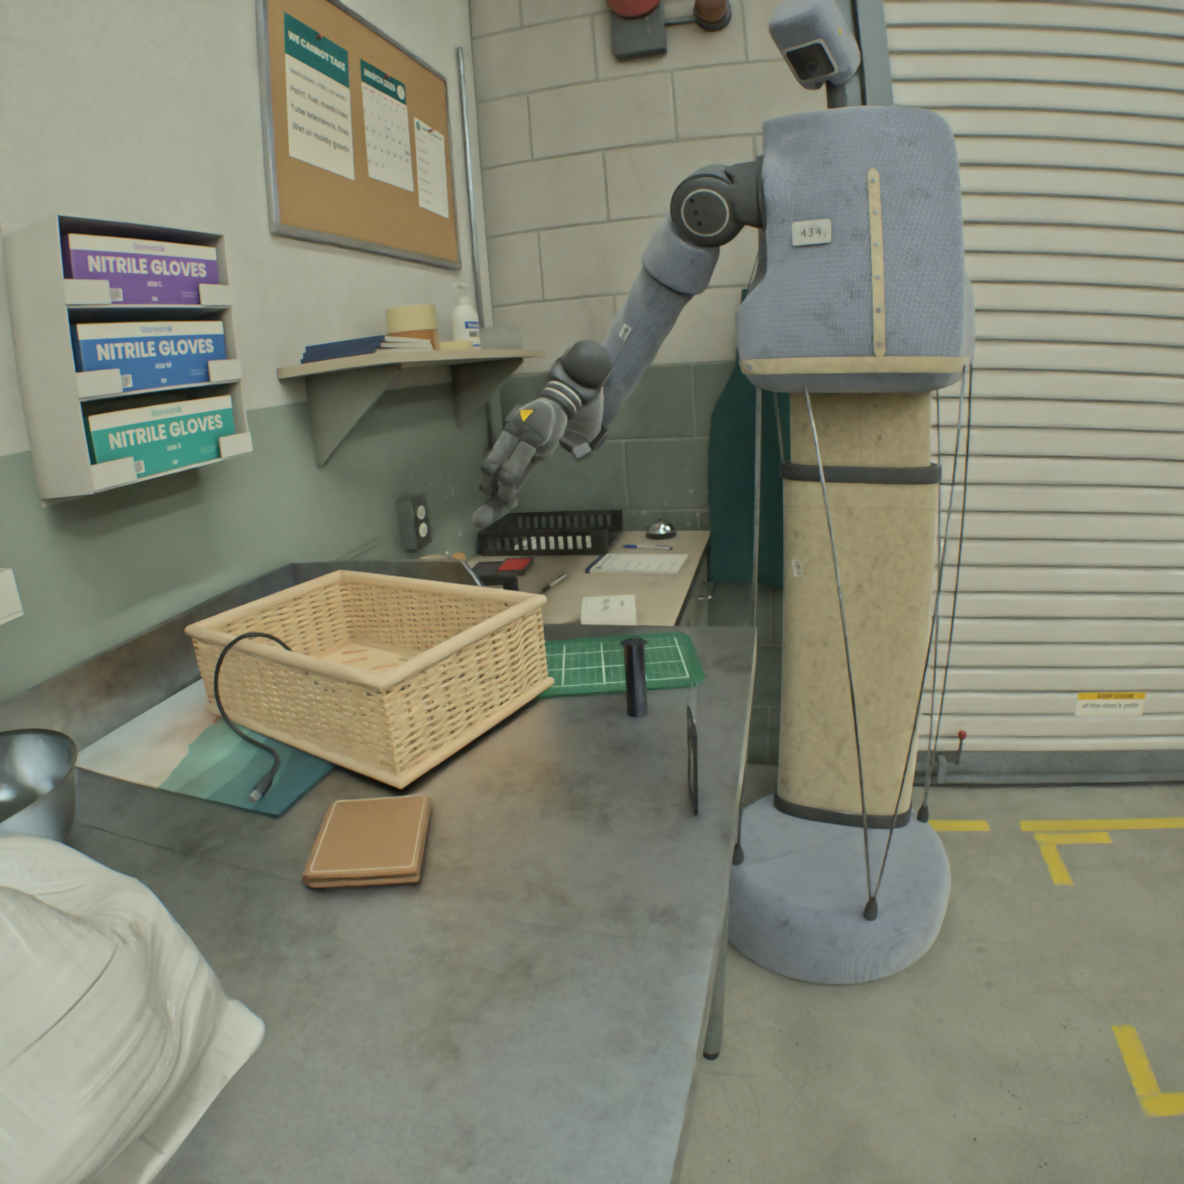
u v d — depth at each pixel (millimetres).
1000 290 1604
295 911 507
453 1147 320
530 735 763
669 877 528
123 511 842
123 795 670
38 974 264
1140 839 1602
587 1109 341
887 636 1447
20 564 695
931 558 1389
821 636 1510
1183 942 1247
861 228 1047
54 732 616
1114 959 1259
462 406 1805
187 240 841
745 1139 1047
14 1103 234
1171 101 1317
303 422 1214
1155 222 1431
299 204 1135
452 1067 372
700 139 1732
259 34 976
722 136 1715
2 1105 231
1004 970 1308
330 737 712
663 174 1783
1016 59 1405
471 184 1807
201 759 736
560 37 1722
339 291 1296
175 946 367
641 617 1384
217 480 1013
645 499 2075
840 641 1493
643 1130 326
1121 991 1176
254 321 1072
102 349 694
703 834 576
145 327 751
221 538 1026
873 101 1523
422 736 756
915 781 2005
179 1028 335
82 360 670
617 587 1577
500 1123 335
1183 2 1217
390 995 427
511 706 801
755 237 1777
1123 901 1412
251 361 1073
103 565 813
